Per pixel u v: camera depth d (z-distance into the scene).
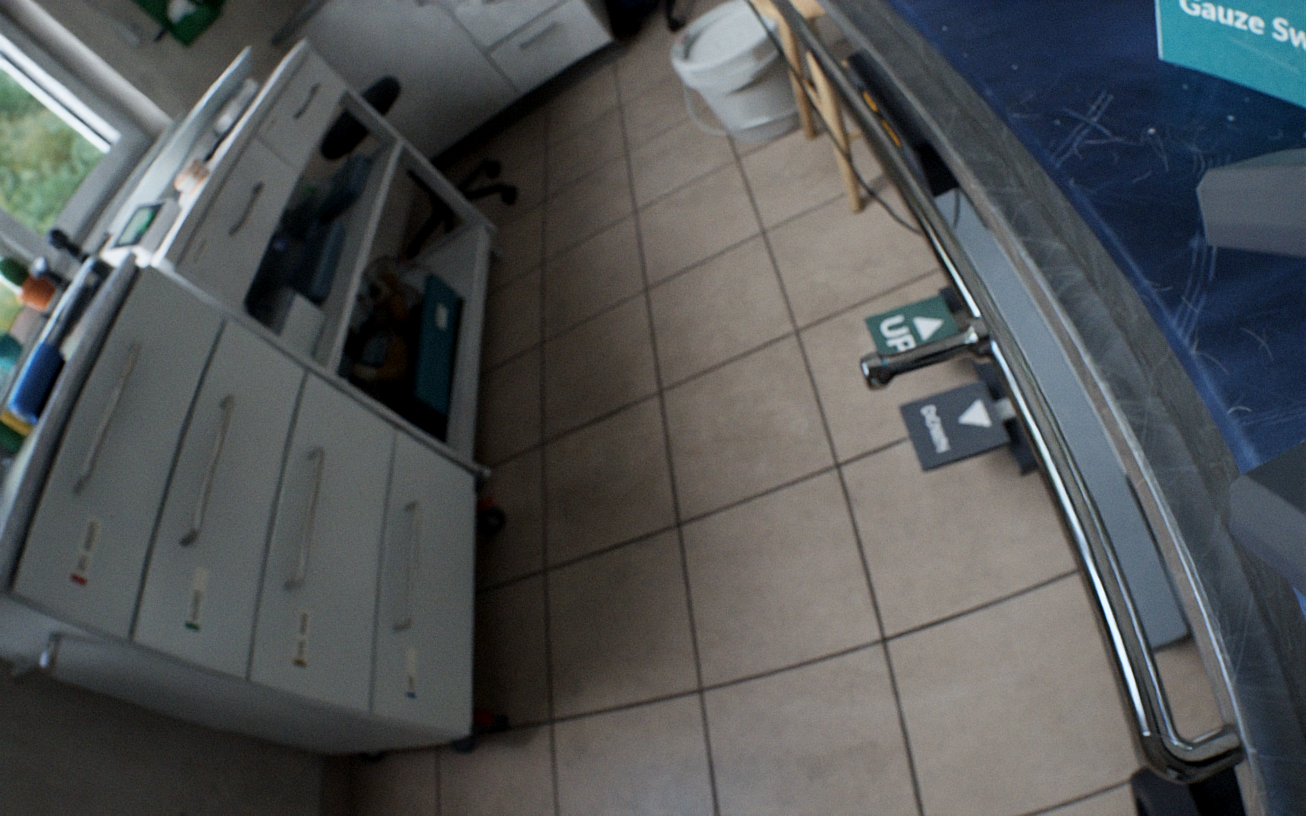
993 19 0.309
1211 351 0.179
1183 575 0.189
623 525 1.252
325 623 0.878
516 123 2.444
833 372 1.171
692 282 1.473
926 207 0.328
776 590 1.032
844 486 1.059
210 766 1.021
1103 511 0.720
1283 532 0.057
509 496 1.451
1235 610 0.182
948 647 0.849
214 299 0.957
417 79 2.173
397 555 1.063
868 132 0.380
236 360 0.900
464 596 1.168
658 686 1.054
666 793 0.951
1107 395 0.230
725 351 1.327
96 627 0.571
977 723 0.776
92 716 0.852
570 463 1.401
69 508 0.589
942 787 0.757
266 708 0.846
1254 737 0.157
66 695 0.823
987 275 0.967
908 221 1.239
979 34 0.309
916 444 0.867
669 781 0.959
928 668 0.850
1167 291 0.197
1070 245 0.282
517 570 1.336
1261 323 0.171
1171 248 0.203
